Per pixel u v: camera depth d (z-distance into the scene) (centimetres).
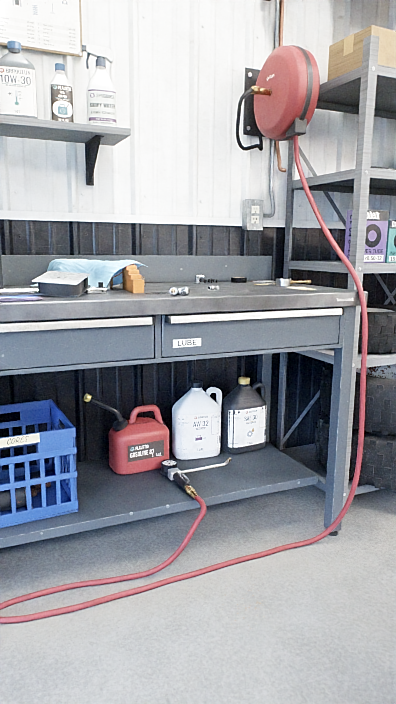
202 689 121.3
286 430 239.8
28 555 173.0
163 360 147.3
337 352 174.9
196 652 132.4
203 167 203.1
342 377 174.3
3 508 157.8
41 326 129.4
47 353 134.0
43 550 176.0
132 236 196.3
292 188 213.9
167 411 215.9
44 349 133.5
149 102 190.4
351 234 183.3
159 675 125.1
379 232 193.8
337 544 181.2
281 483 183.5
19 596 150.3
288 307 156.6
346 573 165.1
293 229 222.1
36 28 169.4
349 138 227.3
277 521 196.0
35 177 179.6
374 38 169.1
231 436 206.7
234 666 128.0
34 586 157.3
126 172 191.6
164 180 197.8
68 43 174.0
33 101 160.0
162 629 140.2
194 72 193.1
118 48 182.8
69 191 184.0
